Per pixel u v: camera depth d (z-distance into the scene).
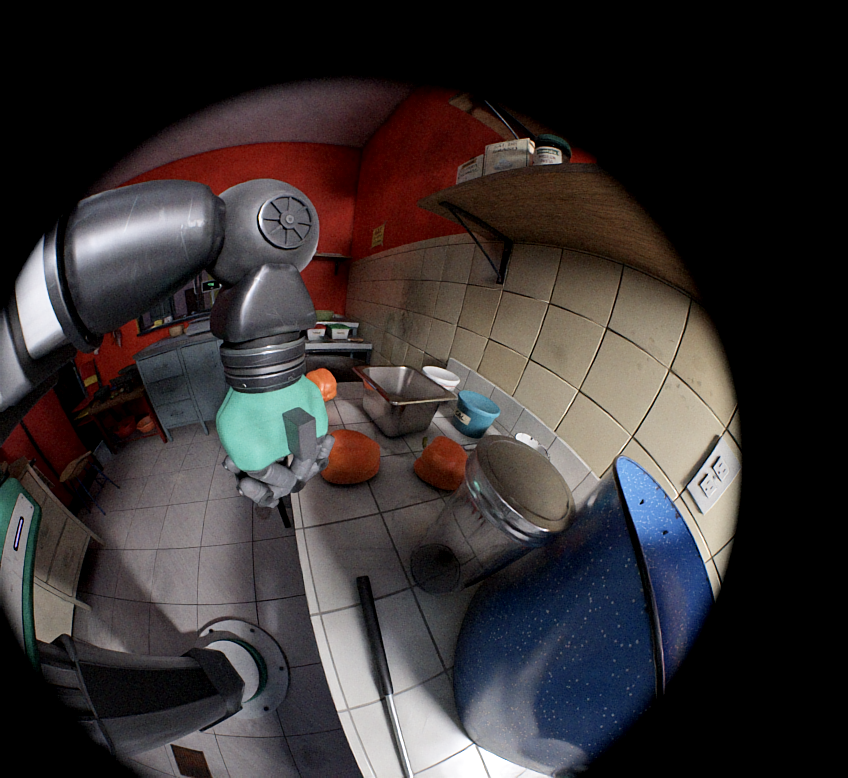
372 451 0.284
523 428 0.419
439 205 0.228
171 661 0.327
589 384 0.248
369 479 0.334
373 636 0.162
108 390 1.019
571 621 0.058
